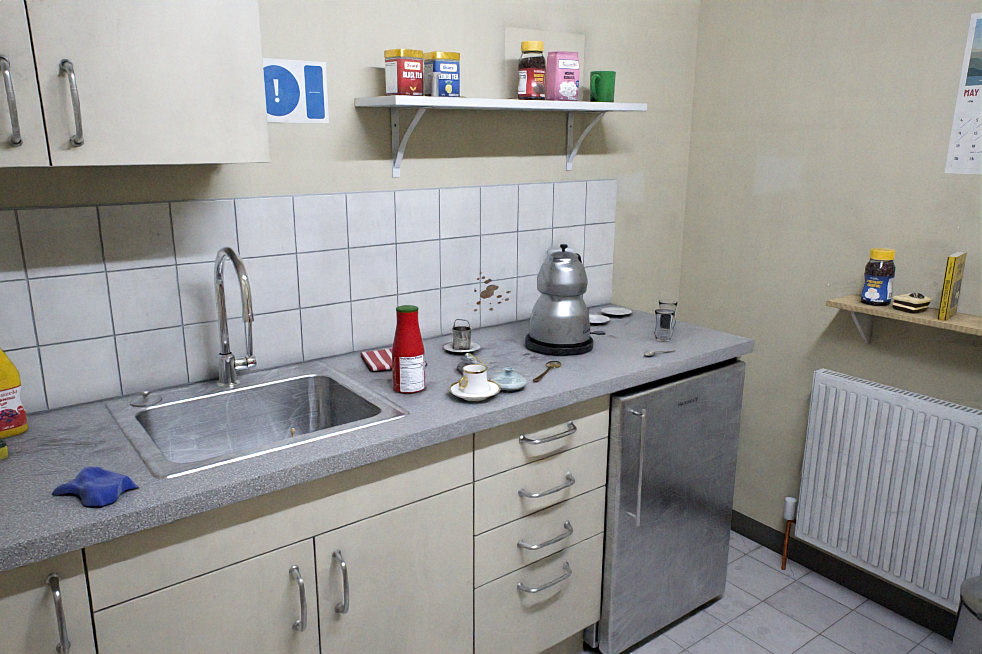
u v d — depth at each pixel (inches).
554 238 97.73
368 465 61.16
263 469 54.76
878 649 89.34
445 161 85.48
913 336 89.05
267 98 71.86
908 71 85.27
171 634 53.93
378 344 84.78
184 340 71.65
